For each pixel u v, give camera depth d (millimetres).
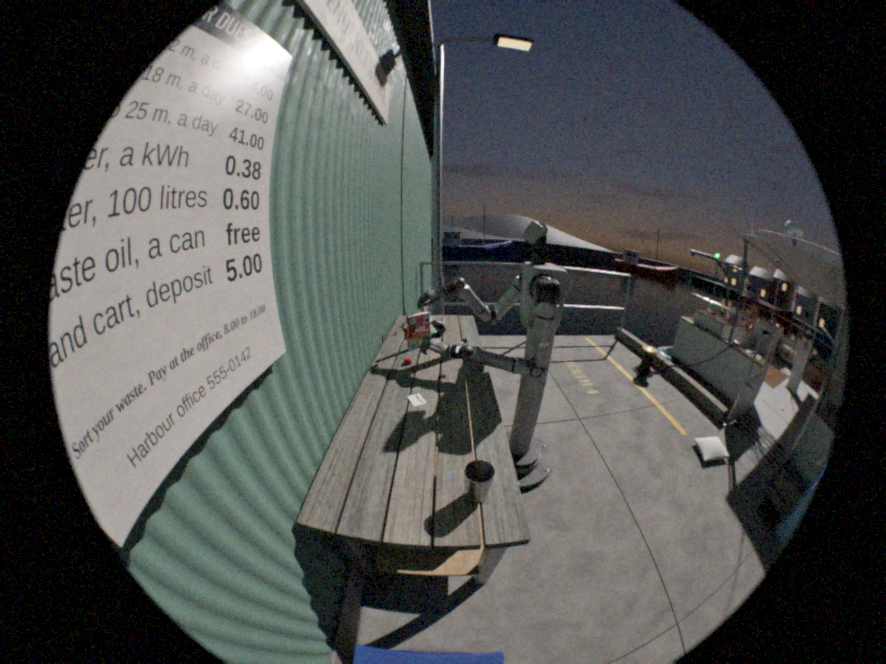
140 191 94
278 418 523
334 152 735
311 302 728
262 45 147
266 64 200
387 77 1077
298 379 648
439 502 587
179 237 197
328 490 584
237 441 358
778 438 744
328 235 802
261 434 445
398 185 1921
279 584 287
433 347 1186
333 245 871
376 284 1480
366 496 587
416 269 3389
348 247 1022
